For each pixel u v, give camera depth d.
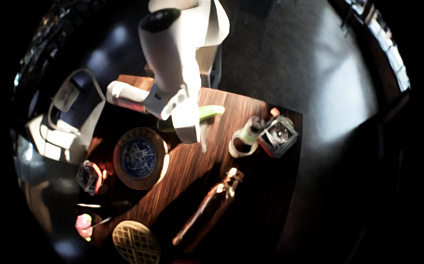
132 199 0.393
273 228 0.353
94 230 0.336
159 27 0.171
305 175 1.095
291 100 1.332
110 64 1.601
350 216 0.857
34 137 0.472
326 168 1.095
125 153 0.427
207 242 0.348
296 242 0.879
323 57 1.561
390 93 1.011
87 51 1.828
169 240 0.349
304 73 1.447
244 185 0.405
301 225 0.939
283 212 0.369
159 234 0.356
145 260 0.286
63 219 0.875
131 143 0.436
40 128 0.556
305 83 1.400
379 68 1.303
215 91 0.506
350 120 1.241
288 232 0.931
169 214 0.380
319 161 1.125
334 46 1.689
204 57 0.793
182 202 0.393
